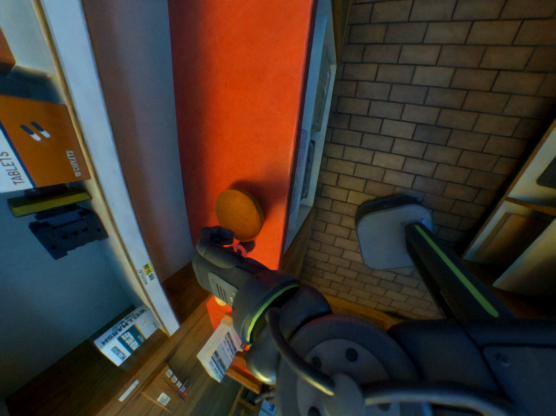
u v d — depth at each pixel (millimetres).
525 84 581
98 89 134
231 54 259
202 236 162
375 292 1324
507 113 640
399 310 1295
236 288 122
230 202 360
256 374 73
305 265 1506
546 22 494
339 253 1324
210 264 142
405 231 800
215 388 994
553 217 621
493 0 530
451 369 51
